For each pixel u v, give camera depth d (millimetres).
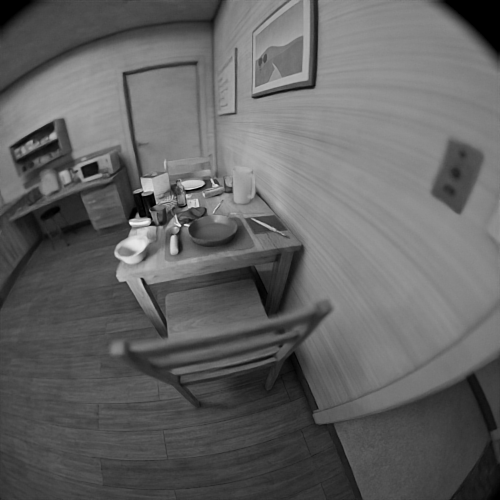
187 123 2042
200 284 1600
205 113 1927
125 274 638
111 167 1755
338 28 196
